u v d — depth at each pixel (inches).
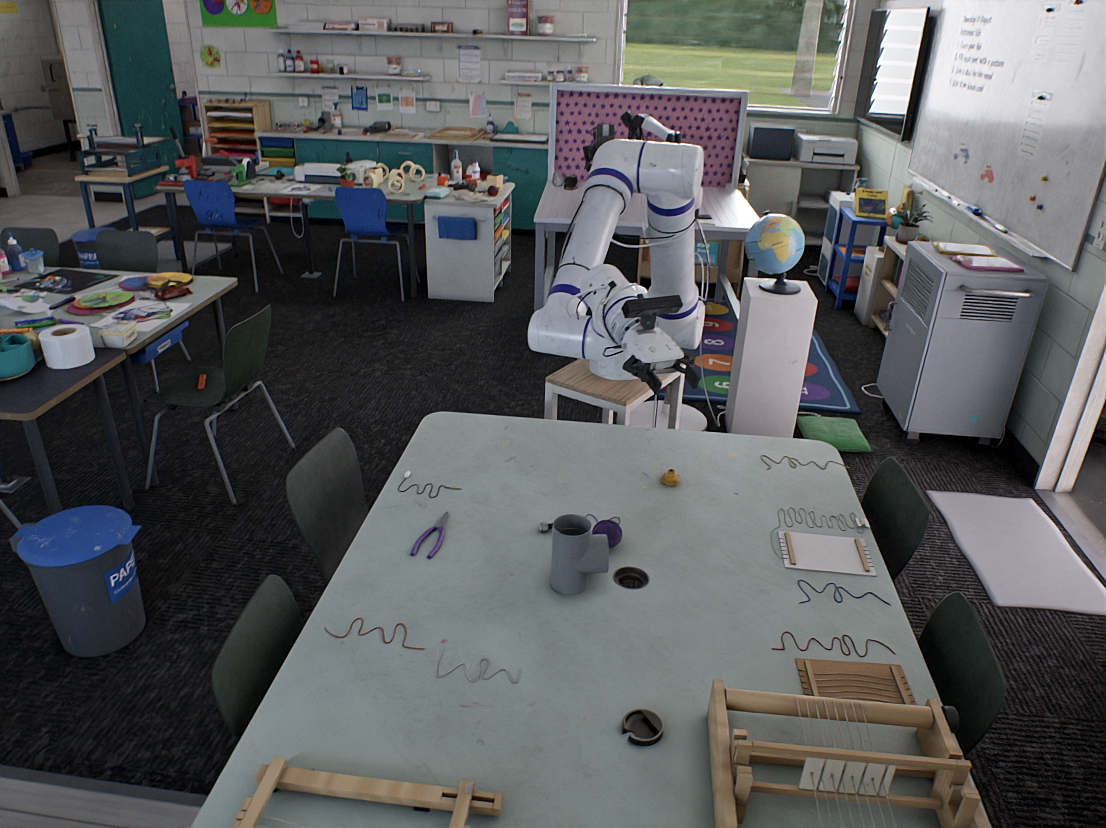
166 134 320.77
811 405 159.94
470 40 265.77
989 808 78.15
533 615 62.69
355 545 70.03
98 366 106.02
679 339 99.67
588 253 75.54
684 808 47.59
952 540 119.89
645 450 87.10
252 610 58.64
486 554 69.54
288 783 46.89
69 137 376.90
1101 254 119.53
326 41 270.51
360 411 151.91
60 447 135.88
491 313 203.27
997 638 100.61
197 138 333.93
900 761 44.70
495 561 68.70
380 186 210.78
